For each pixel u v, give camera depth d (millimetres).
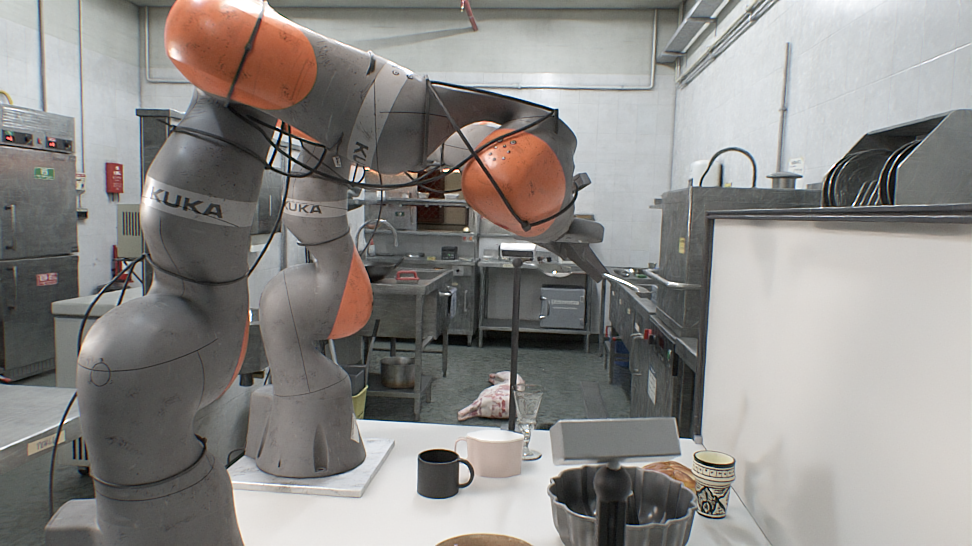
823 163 3124
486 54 6992
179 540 865
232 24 744
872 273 887
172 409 835
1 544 2603
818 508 1026
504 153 813
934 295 745
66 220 5196
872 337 880
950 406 708
